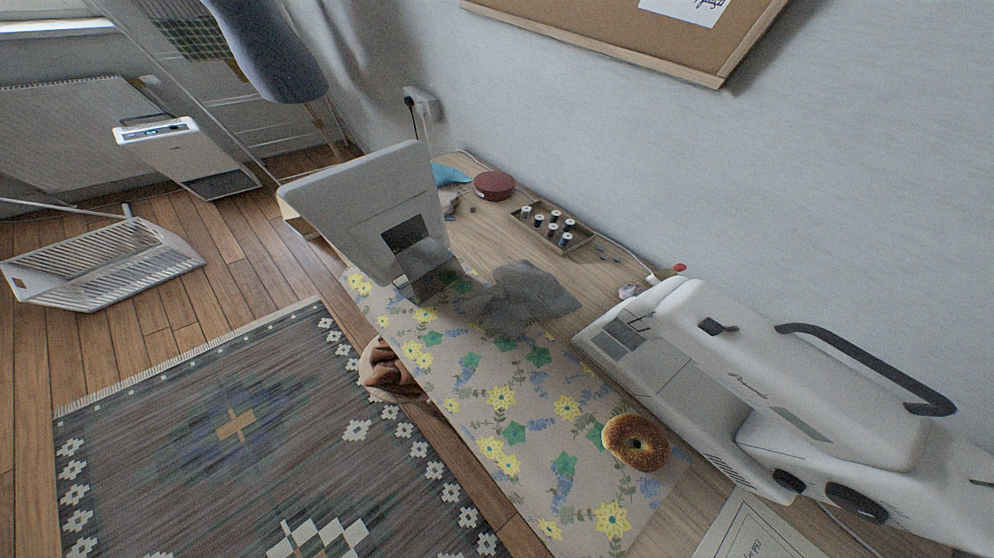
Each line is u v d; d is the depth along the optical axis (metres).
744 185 0.442
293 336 1.212
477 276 0.645
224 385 1.076
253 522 0.848
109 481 0.885
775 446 0.341
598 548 0.374
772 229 0.455
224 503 0.870
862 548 0.394
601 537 0.381
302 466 0.938
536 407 0.480
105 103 1.347
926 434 0.254
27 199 1.513
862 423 0.254
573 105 0.569
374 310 0.585
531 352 0.540
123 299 1.271
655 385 0.437
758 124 0.382
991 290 0.329
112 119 1.401
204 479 0.902
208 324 1.225
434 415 1.061
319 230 0.320
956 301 0.356
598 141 0.582
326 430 1.006
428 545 0.841
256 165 1.954
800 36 0.308
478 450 0.461
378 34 0.918
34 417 0.978
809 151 0.363
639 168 0.555
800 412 0.274
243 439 0.974
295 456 0.954
